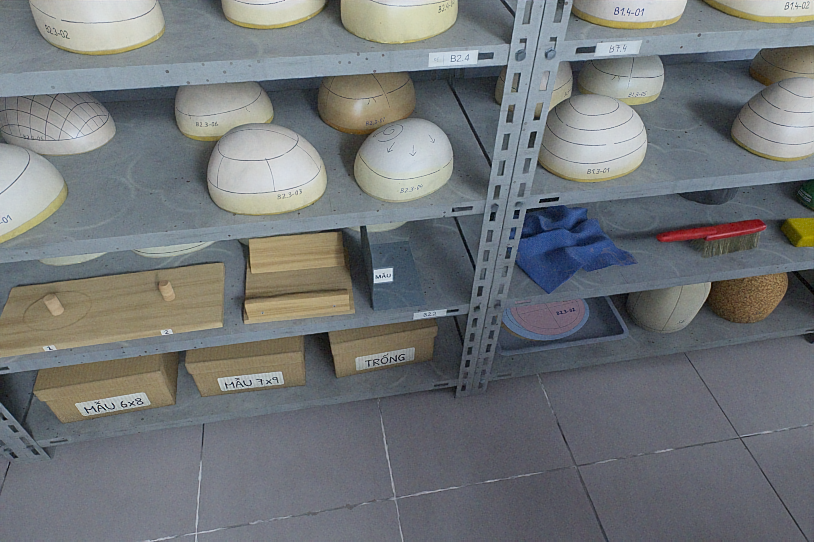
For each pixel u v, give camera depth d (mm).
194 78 738
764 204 1436
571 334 1467
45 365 1067
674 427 1383
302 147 928
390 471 1287
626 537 1196
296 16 806
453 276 1229
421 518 1214
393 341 1304
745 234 1278
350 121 1095
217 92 1053
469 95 1240
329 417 1379
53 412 1278
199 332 1104
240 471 1278
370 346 1296
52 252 889
